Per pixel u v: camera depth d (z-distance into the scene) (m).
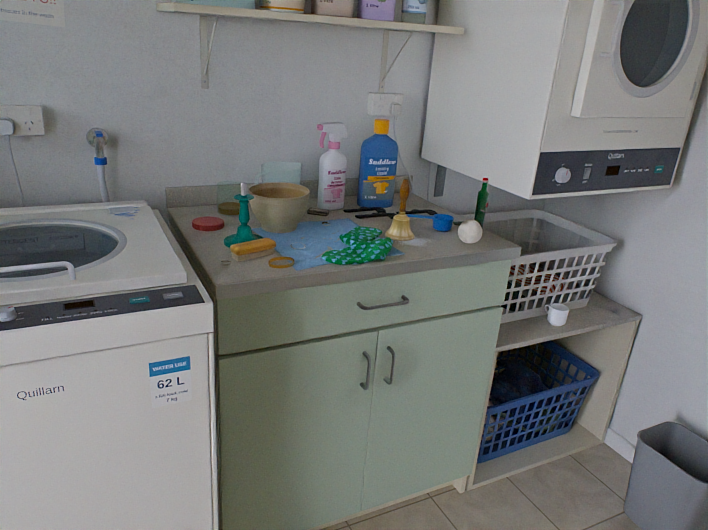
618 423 2.164
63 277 1.055
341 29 1.715
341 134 1.685
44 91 1.433
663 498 1.728
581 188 1.623
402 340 1.510
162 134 1.597
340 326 1.400
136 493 1.140
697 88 1.687
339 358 1.435
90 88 1.476
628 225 2.030
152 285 1.095
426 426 1.681
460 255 1.466
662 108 1.601
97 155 1.498
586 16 1.404
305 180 1.824
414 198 1.942
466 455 1.820
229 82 1.626
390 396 1.567
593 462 2.106
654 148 1.705
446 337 1.580
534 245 2.439
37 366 0.958
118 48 1.471
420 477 1.757
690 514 1.668
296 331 1.347
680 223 1.857
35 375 0.962
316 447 1.513
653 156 1.712
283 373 1.374
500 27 1.570
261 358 1.330
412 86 1.893
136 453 1.106
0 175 1.458
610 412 2.155
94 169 1.552
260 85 1.668
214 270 1.260
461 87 1.747
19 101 1.417
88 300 1.028
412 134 1.962
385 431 1.610
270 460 1.458
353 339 1.433
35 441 1.005
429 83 1.918
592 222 2.168
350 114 1.831
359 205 1.797
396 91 1.874
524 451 2.110
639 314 2.007
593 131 1.561
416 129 1.962
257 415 1.386
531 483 1.983
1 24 1.345
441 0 1.787
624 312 2.014
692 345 1.867
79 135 1.505
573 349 2.275
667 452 1.893
